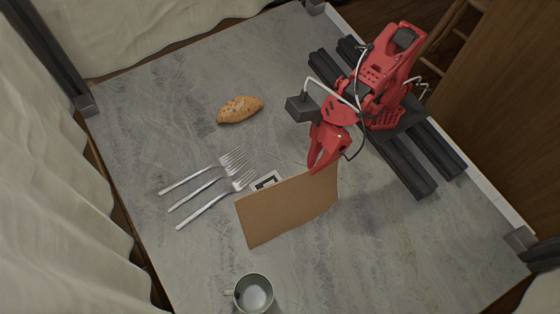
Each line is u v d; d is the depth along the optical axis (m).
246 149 0.878
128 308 0.464
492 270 0.777
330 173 0.757
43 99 0.704
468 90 1.515
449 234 0.806
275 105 0.930
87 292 0.369
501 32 1.277
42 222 0.385
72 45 0.851
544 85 1.227
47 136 0.567
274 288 0.752
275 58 0.990
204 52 0.992
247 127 0.902
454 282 0.765
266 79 0.961
